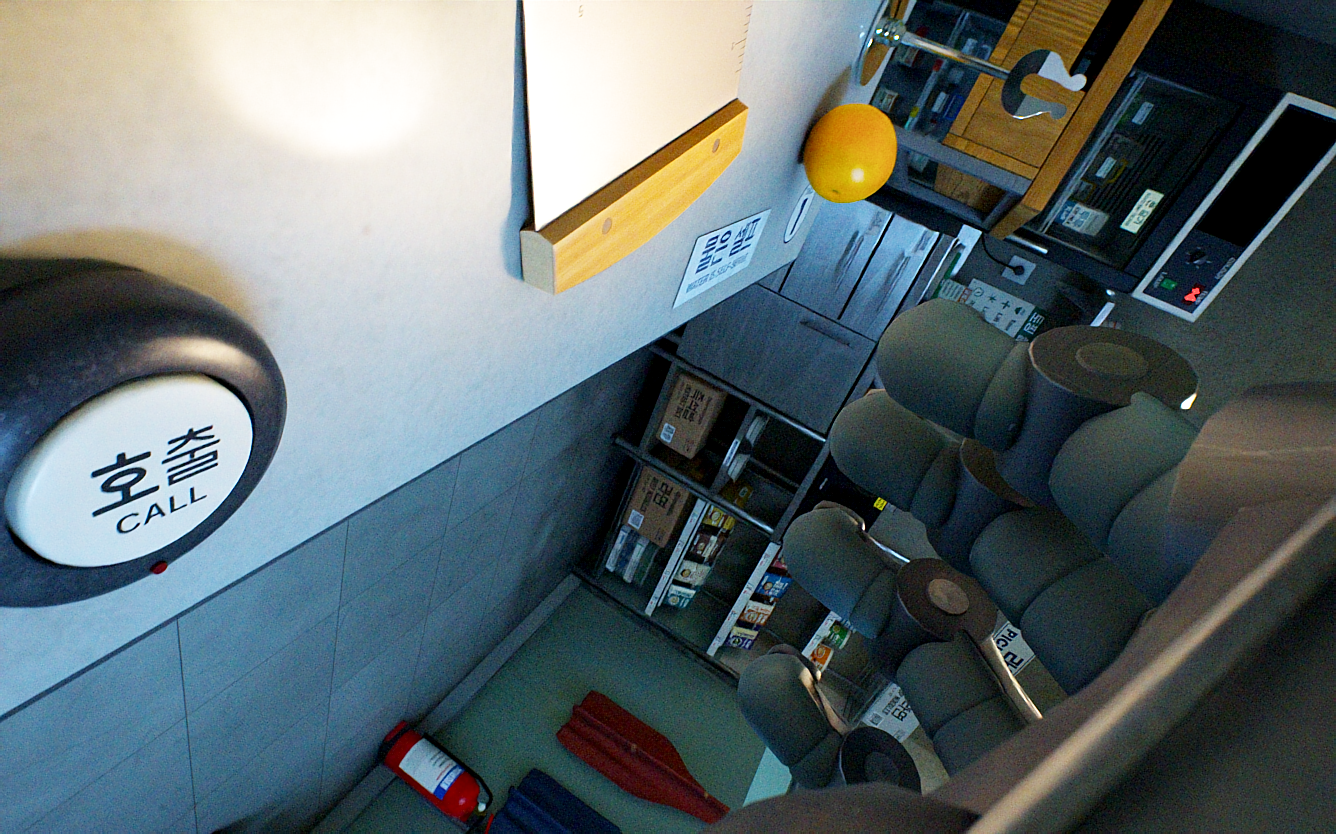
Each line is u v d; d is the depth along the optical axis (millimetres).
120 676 1222
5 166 101
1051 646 85
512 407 292
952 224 2326
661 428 3060
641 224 272
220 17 116
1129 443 68
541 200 218
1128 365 75
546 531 3003
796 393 2559
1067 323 2569
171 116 117
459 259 207
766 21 318
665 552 3903
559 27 189
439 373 230
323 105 141
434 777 2508
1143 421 69
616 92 227
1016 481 84
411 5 147
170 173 121
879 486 108
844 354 2420
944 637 103
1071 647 83
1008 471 85
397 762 2536
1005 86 495
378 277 181
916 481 103
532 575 3162
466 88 174
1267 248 2231
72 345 104
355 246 168
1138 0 1059
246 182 135
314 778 2187
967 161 1068
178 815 1613
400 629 2178
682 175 285
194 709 1459
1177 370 74
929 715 101
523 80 191
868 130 452
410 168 171
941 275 2271
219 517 147
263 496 185
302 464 192
